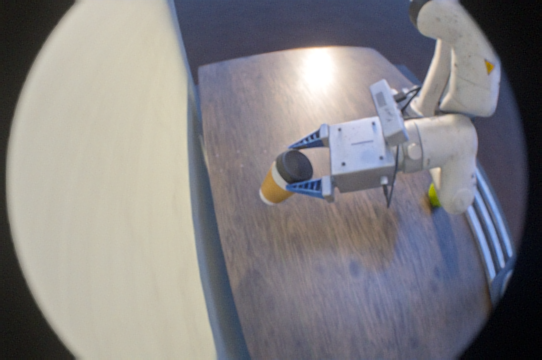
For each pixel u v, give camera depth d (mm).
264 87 711
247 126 624
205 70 787
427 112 573
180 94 649
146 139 334
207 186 869
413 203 489
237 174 547
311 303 395
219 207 505
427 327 333
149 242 272
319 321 375
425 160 273
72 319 91
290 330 369
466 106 215
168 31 543
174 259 347
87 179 163
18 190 74
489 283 341
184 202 498
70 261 115
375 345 335
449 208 286
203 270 508
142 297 207
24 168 82
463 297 348
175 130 534
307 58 807
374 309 376
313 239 462
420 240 440
